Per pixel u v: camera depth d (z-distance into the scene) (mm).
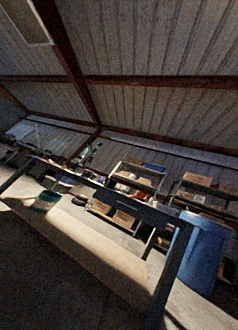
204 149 3081
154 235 1036
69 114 4628
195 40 1495
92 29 1828
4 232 853
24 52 2766
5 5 1381
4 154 3398
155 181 2957
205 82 1788
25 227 1008
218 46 1466
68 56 2134
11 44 2710
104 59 2167
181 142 3241
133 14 1514
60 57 2034
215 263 1188
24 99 5054
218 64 1611
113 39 1839
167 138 3403
